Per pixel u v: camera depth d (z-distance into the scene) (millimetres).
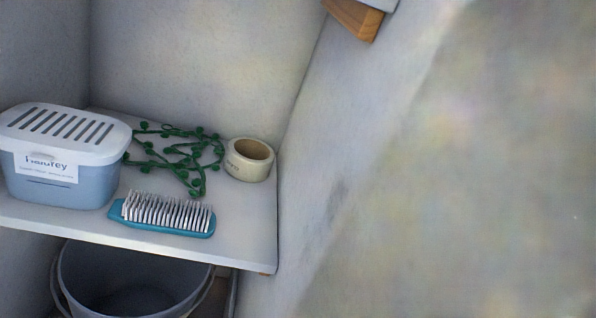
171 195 520
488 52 164
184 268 800
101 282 763
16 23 405
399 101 241
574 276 102
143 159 571
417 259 177
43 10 449
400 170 216
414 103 220
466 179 157
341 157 331
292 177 529
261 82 656
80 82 603
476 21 179
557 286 106
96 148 398
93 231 418
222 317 855
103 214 446
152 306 814
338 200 310
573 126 114
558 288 106
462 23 190
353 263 248
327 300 278
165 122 694
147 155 584
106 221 438
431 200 178
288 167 581
